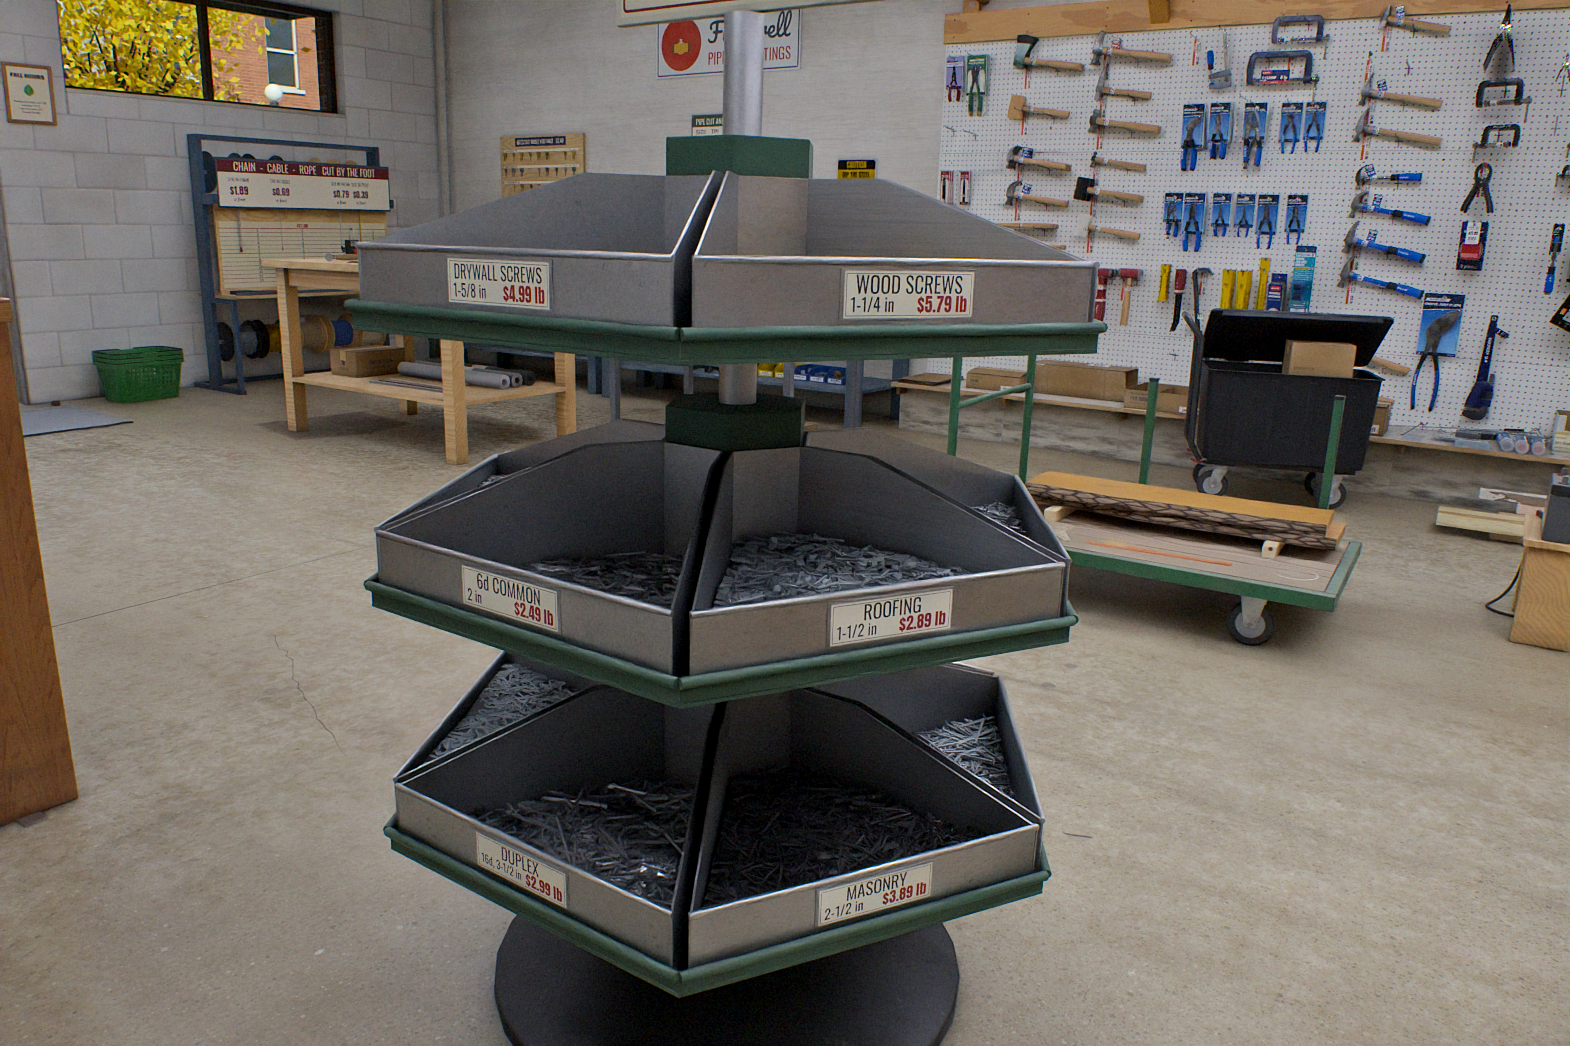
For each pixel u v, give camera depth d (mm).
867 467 1319
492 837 1244
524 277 1039
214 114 6834
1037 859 1311
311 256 7148
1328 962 1651
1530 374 4645
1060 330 1105
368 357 5583
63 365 6356
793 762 1476
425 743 1444
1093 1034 1493
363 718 2395
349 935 1661
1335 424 3252
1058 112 5512
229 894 1751
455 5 7883
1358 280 4953
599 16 7165
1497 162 4561
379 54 7717
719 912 1115
